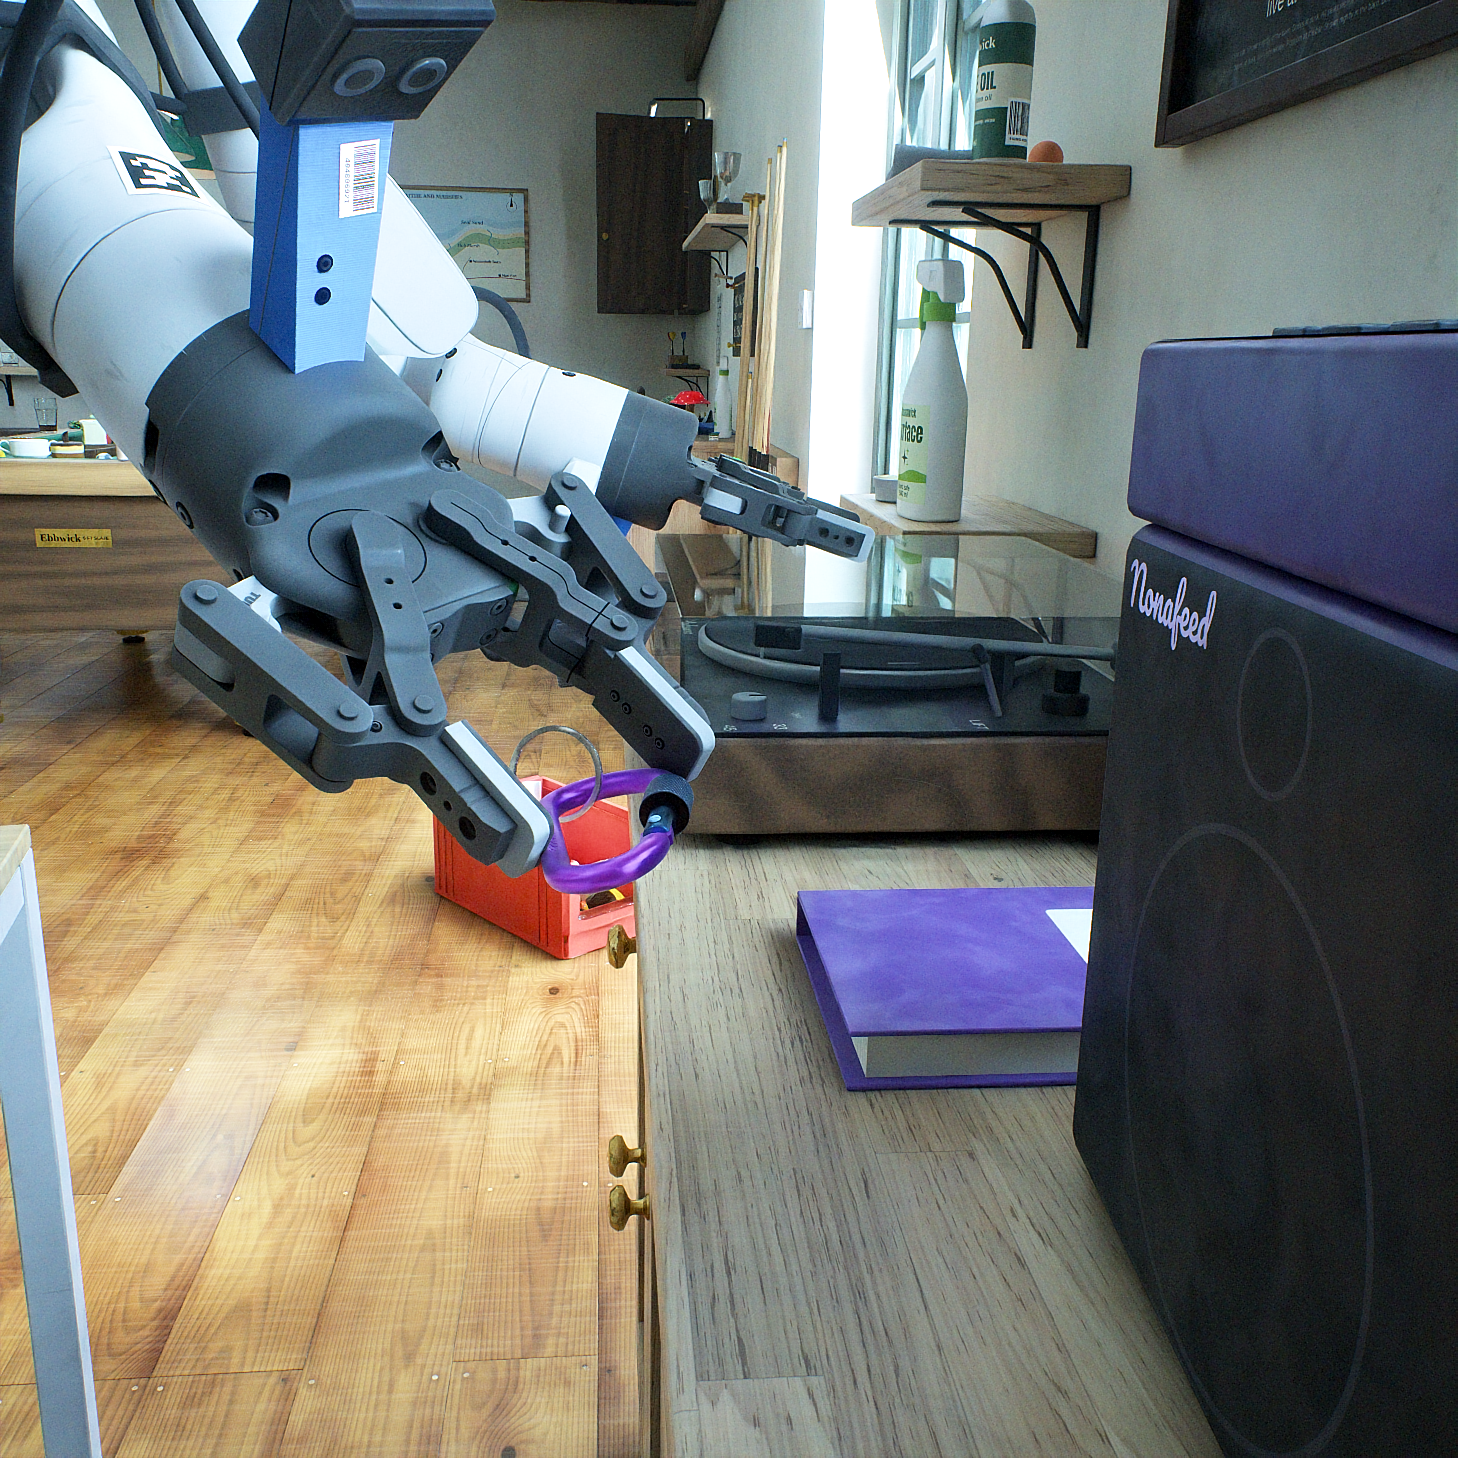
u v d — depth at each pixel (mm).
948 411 1394
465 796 336
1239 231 1076
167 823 3415
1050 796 926
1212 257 1123
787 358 3647
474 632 388
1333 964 336
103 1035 2365
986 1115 610
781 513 892
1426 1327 293
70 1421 996
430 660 355
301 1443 1496
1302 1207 352
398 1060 2296
